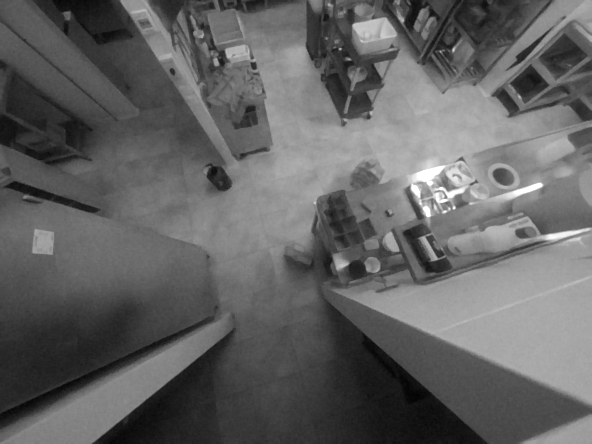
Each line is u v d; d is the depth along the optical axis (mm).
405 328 443
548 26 2197
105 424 679
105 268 968
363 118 2851
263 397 1871
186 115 2885
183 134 2785
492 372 244
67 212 889
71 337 756
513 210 830
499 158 1639
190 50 1652
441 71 3119
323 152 2682
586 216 639
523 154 1649
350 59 2478
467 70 2867
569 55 2481
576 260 494
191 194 2506
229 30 2030
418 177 1577
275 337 2021
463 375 298
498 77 2752
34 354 646
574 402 168
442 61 2923
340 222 1349
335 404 1852
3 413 765
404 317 470
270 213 2424
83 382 884
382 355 1968
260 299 2130
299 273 2209
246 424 1811
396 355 543
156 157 2674
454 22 2559
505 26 2325
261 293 2148
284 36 3385
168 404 1859
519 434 231
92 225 965
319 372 1928
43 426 537
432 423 1806
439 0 2593
